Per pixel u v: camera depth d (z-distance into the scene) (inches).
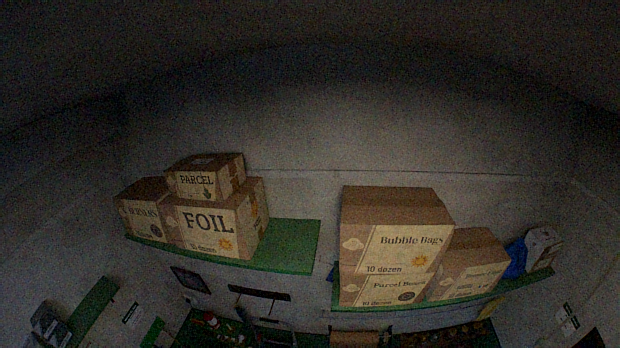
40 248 12.36
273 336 61.85
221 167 23.93
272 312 52.54
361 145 29.44
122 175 36.71
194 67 26.07
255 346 71.16
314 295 45.98
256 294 47.56
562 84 15.47
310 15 13.22
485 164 28.15
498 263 23.81
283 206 35.28
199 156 28.98
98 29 4.96
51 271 13.85
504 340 37.35
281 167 32.17
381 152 29.56
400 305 28.98
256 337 57.28
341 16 13.56
